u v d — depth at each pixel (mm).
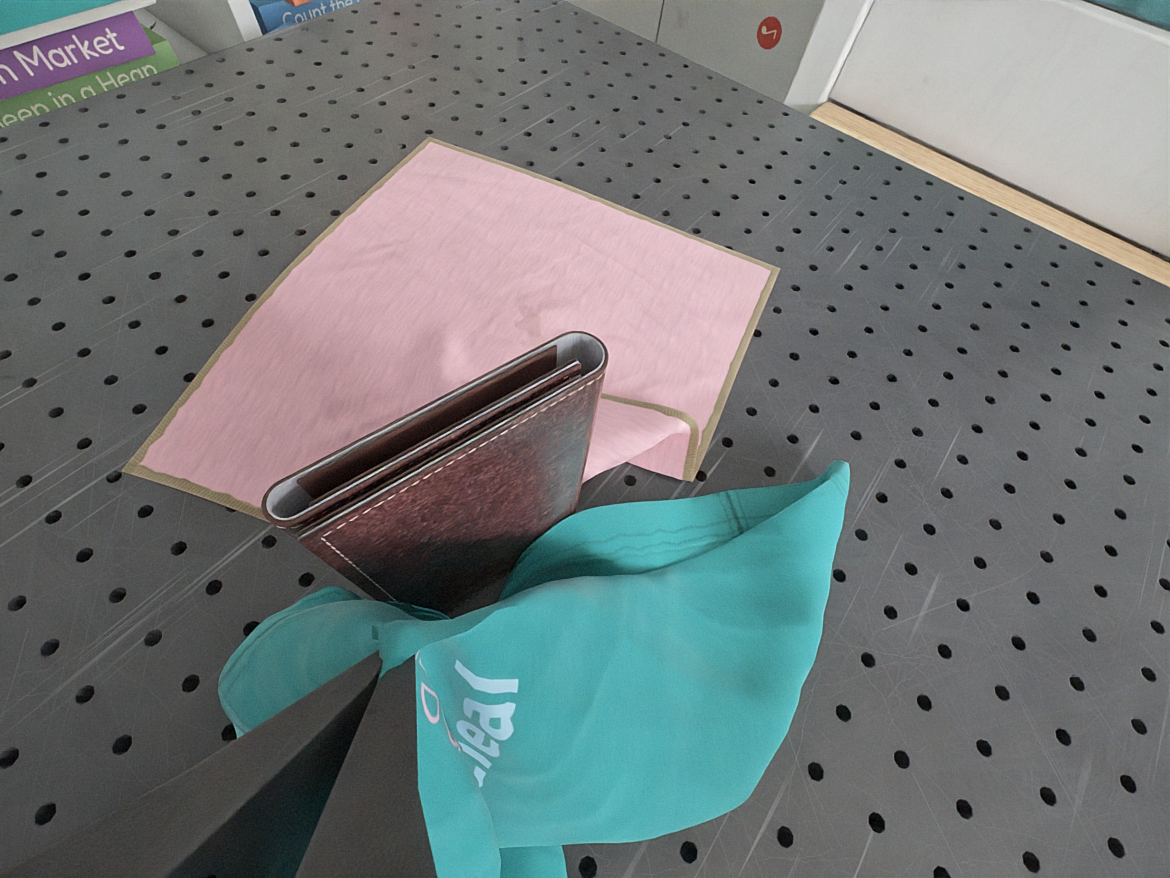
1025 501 250
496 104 381
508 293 288
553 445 135
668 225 330
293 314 268
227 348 255
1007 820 184
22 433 226
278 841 62
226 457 226
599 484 236
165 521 212
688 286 302
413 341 264
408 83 386
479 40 425
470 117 371
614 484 237
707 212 339
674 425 240
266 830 59
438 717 104
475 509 135
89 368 244
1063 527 245
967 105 496
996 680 208
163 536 209
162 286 272
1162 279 459
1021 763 194
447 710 119
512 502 149
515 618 110
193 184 312
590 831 136
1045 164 487
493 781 127
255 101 359
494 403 114
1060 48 434
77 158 315
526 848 157
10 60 511
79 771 170
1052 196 498
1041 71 449
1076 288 332
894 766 190
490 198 327
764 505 235
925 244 341
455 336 267
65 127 329
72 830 162
